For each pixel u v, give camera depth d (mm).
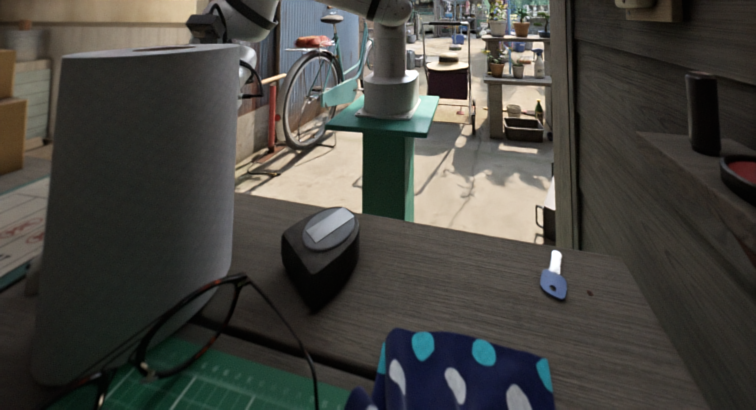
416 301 237
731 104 230
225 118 259
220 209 251
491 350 201
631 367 192
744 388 219
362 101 669
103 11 1660
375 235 307
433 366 189
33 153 1535
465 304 234
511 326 218
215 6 481
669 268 305
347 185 1428
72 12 1720
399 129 508
